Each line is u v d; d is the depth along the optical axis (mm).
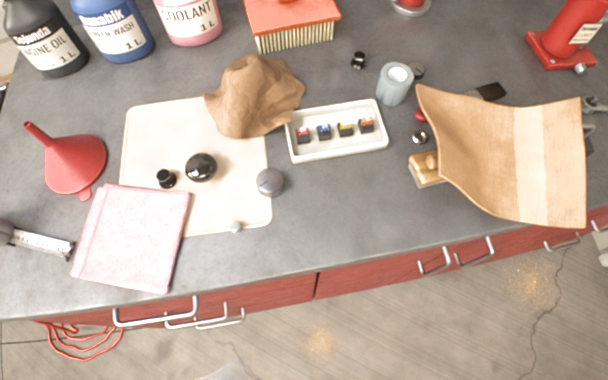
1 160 539
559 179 500
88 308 443
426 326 1261
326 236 487
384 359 1214
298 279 634
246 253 476
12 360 1177
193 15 573
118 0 513
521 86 604
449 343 1234
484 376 1182
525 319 1263
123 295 451
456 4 697
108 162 536
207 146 546
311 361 1213
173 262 462
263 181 495
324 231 490
